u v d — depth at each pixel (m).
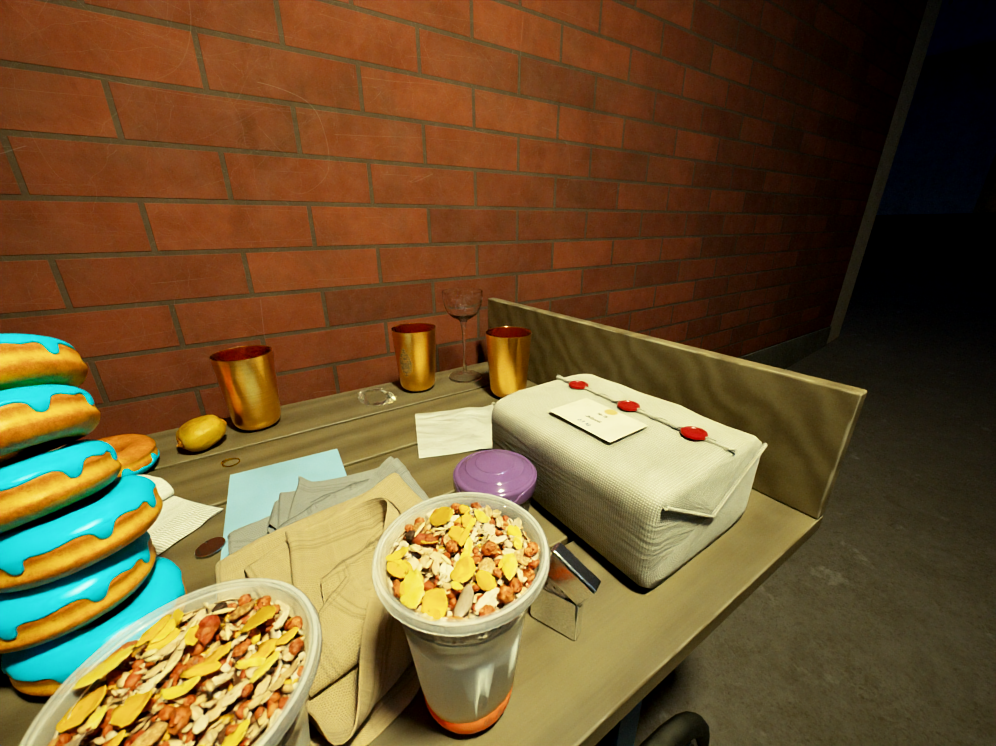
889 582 0.971
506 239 0.946
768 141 1.430
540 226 0.989
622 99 1.015
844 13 1.459
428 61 0.741
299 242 0.711
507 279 0.981
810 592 0.959
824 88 1.534
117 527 0.257
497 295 0.979
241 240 0.664
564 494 0.370
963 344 2.218
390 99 0.724
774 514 0.411
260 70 0.614
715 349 1.661
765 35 1.250
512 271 0.983
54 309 0.567
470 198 0.866
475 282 0.934
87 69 0.520
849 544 1.081
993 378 1.853
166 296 0.631
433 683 0.210
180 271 0.632
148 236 0.599
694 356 0.476
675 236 1.295
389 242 0.798
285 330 0.740
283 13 0.610
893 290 3.268
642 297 1.293
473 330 0.970
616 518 0.319
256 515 0.412
